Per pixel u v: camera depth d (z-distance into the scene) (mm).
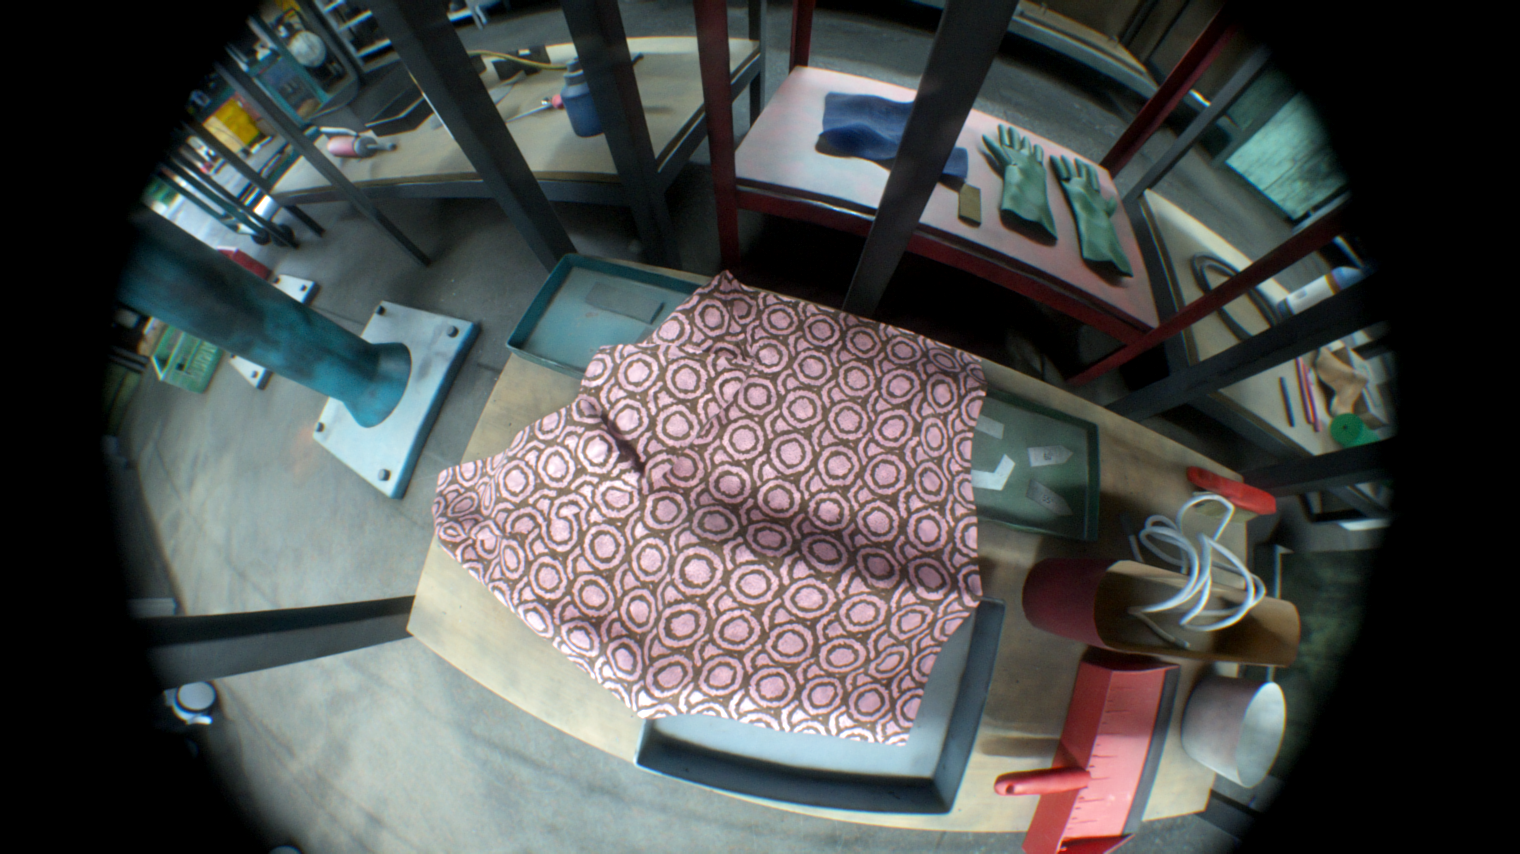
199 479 532
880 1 1296
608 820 375
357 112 529
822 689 289
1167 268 427
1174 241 434
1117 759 238
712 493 341
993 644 265
